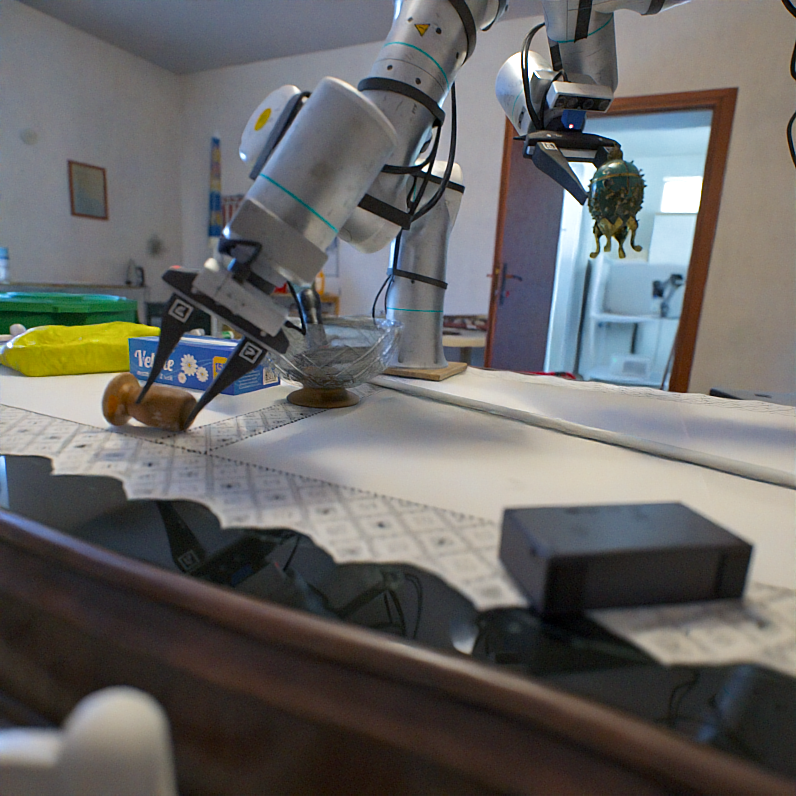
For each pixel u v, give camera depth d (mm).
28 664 343
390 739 245
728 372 3093
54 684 332
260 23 3527
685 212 5893
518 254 2921
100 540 355
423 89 650
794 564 374
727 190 2949
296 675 270
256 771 276
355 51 3790
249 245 487
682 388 3199
